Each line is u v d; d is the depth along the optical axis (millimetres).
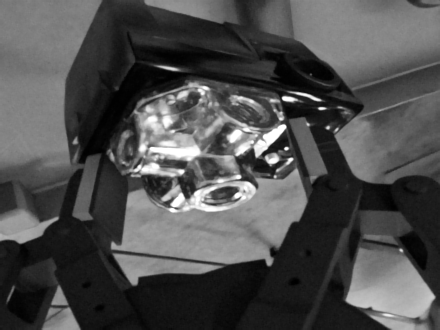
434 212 114
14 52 245
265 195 2159
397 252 2488
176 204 171
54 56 256
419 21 336
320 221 119
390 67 370
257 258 2758
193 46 159
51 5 230
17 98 270
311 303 96
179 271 2525
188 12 263
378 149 2177
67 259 127
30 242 142
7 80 258
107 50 151
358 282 4044
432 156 2434
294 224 115
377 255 3573
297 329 89
